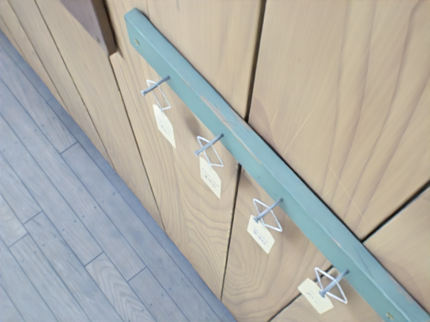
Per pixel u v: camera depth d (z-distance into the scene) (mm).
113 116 1092
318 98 340
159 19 488
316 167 411
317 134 374
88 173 1893
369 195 367
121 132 1142
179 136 718
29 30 1362
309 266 602
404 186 321
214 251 1118
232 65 416
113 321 1691
